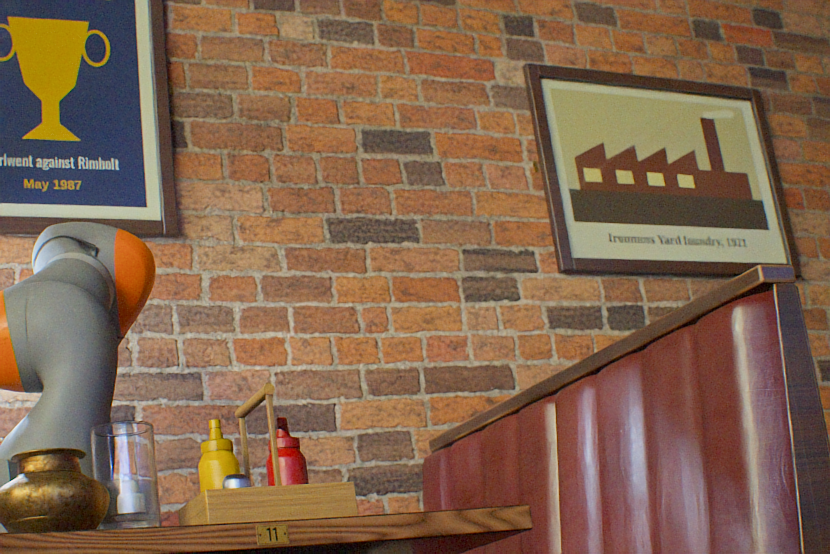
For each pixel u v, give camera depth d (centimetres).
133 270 240.7
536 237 339.3
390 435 304.8
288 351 301.2
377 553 178.2
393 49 340.1
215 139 310.9
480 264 329.7
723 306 207.5
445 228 328.9
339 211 318.3
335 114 326.6
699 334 211.5
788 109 393.6
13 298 199.7
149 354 287.4
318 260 311.7
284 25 329.0
